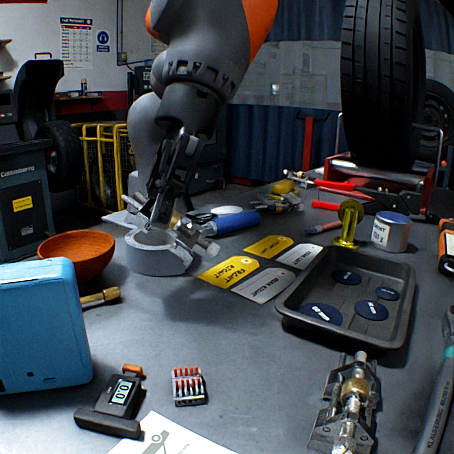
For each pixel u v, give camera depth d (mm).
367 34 682
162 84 882
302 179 1048
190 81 379
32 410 274
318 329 371
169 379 325
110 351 361
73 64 3287
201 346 373
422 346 351
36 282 256
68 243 545
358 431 225
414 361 329
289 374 329
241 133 4398
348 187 800
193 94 374
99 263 471
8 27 2576
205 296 470
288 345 372
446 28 2340
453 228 632
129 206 1289
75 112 3501
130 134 1096
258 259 578
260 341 380
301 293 452
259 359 352
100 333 390
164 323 412
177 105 375
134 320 416
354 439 210
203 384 319
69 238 546
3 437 238
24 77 2548
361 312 415
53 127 2532
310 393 303
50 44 3001
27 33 2759
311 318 369
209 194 4284
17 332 265
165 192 369
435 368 313
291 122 3931
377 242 616
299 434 259
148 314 429
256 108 4123
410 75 666
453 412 249
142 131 1066
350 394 252
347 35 713
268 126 4087
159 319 419
